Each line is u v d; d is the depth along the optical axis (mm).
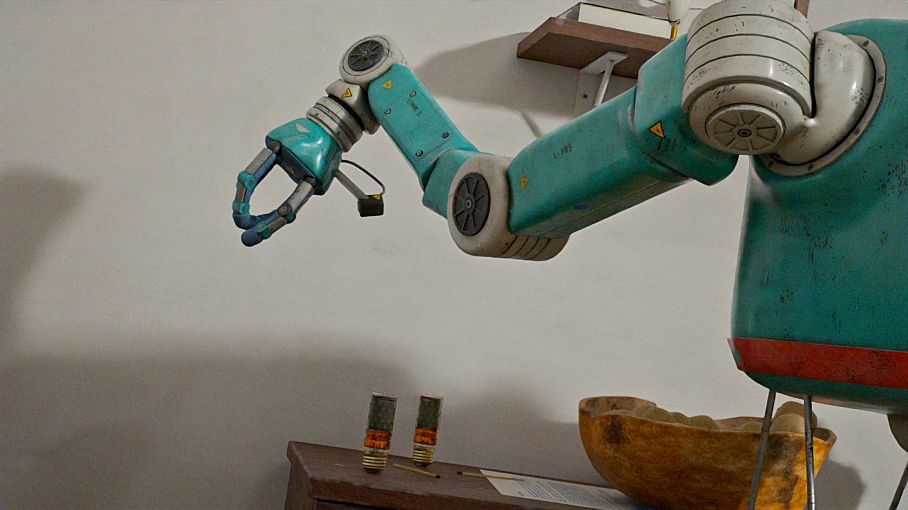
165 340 1999
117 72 1998
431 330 2053
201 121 2013
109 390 1987
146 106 2003
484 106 2071
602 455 1764
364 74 1613
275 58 2030
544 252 1431
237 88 2021
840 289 1173
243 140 2021
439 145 1512
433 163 1498
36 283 1976
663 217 2105
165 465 1996
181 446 1999
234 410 2011
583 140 1299
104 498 1983
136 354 1993
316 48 2038
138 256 1997
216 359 2009
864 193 1162
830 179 1170
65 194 1985
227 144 2018
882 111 1153
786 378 1230
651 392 2097
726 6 1176
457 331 2058
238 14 2024
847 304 1165
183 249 2006
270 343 2020
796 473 1710
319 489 1576
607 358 2088
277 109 2029
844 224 1178
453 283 2059
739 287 1269
